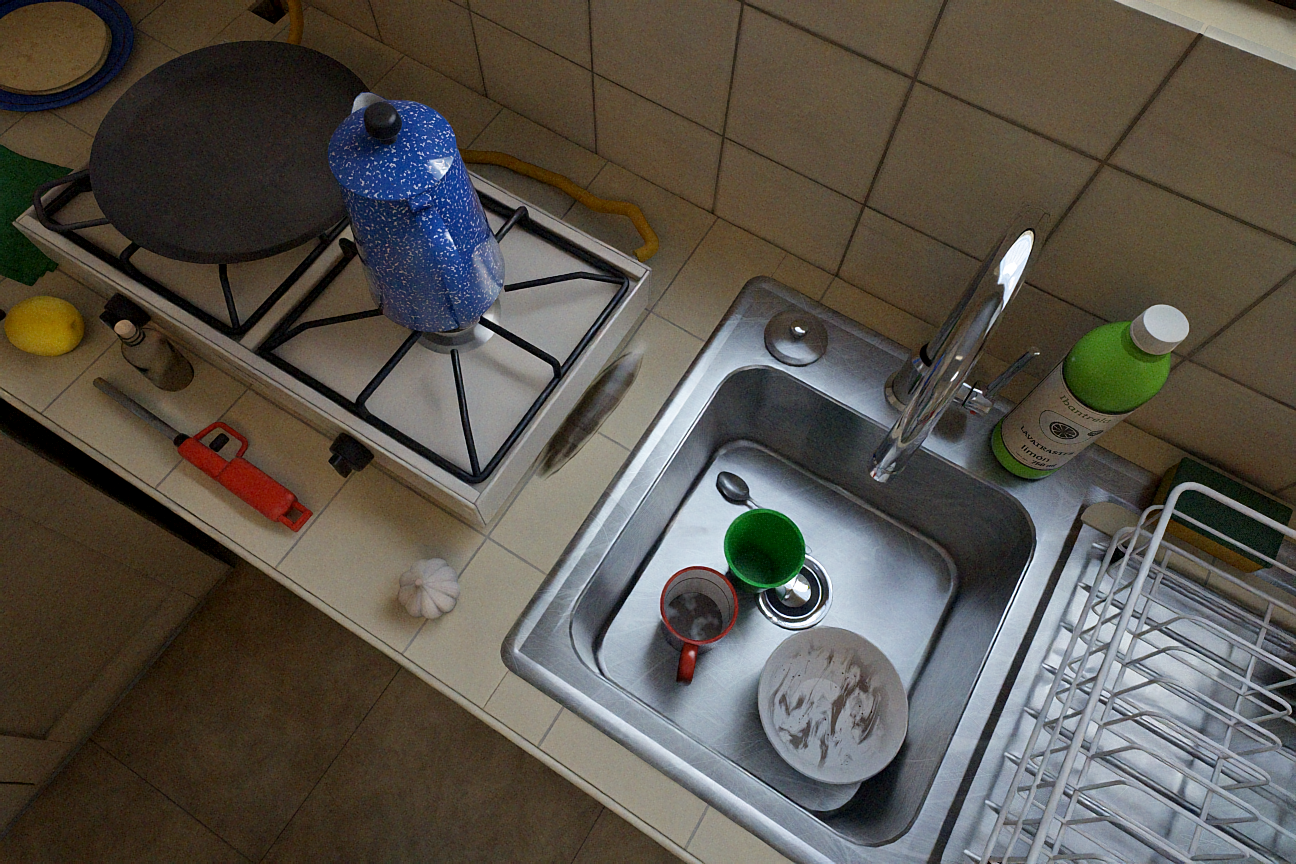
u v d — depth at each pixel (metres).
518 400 0.820
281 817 1.556
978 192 0.769
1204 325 0.754
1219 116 0.606
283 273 0.872
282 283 0.858
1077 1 0.595
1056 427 0.770
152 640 1.504
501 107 1.058
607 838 1.550
